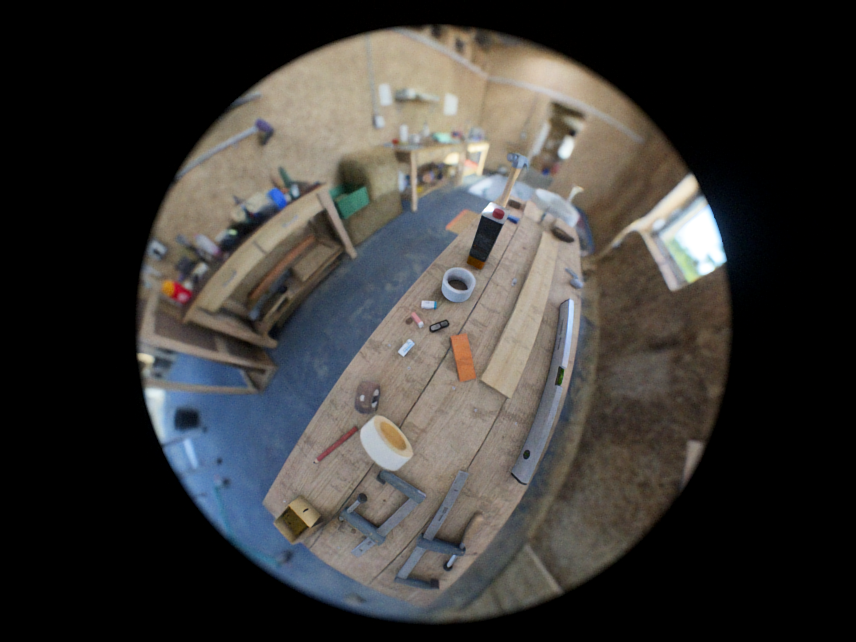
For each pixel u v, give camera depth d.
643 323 0.761
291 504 0.171
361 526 0.189
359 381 0.351
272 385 0.936
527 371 0.385
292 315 1.191
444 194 2.134
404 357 0.382
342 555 0.152
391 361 0.376
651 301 0.729
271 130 0.366
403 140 1.247
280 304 0.976
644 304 0.808
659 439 0.327
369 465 0.275
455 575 0.147
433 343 0.401
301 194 0.695
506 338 0.399
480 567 0.470
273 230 0.644
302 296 1.244
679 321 0.450
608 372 0.983
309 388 0.978
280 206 0.597
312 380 1.004
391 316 0.422
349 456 0.278
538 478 0.804
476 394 0.358
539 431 0.293
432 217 1.821
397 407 0.336
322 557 0.135
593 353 1.227
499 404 0.350
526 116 1.539
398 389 0.352
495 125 1.990
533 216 0.706
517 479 0.249
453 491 0.250
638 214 0.970
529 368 0.389
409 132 1.334
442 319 0.428
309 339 1.124
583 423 0.951
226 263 0.461
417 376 0.367
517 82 1.007
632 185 1.059
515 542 0.566
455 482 0.259
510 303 0.464
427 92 0.955
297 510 0.169
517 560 0.441
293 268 1.105
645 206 0.842
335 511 0.211
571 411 1.017
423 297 0.450
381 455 0.205
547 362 0.398
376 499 0.241
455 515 0.235
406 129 1.183
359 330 1.189
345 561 0.143
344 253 1.502
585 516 0.411
